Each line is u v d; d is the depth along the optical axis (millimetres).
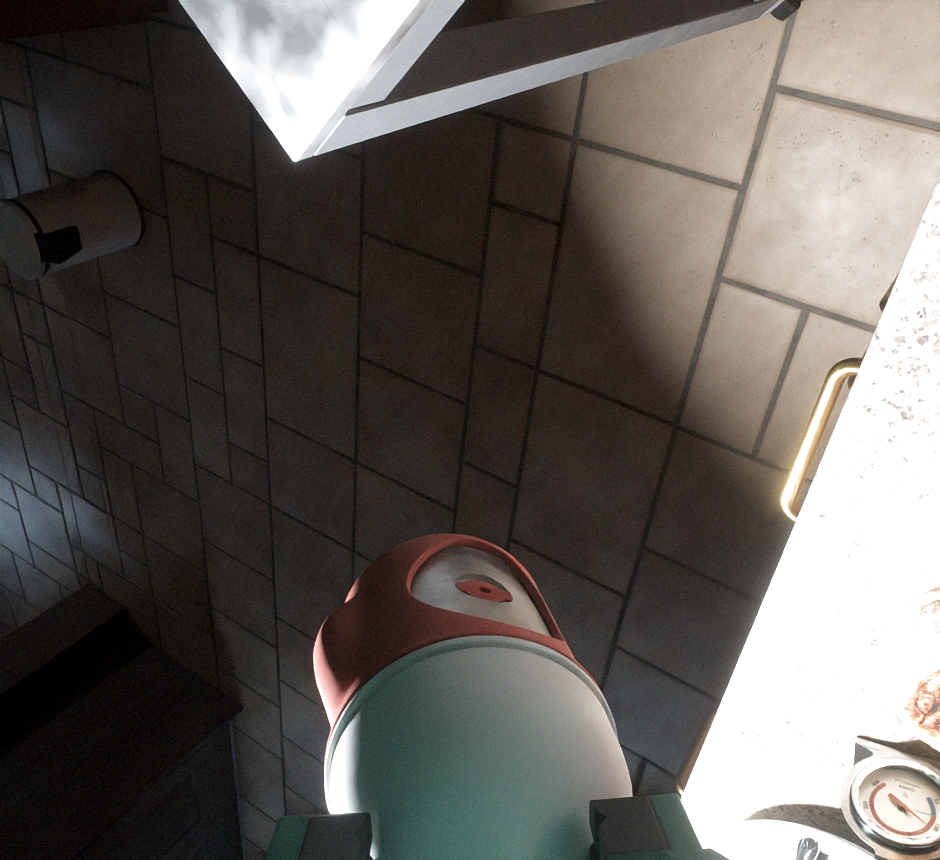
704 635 1709
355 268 1762
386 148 1587
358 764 156
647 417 1551
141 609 3031
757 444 1458
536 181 1454
